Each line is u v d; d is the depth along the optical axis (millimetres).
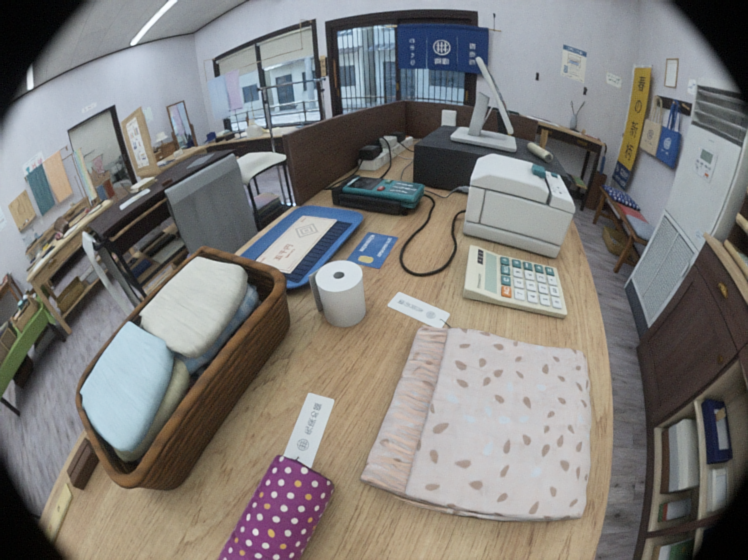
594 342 270
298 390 254
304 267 386
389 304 334
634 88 1345
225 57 3052
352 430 224
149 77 2468
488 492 152
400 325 310
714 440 303
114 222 812
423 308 327
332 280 282
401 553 141
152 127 3089
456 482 161
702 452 331
